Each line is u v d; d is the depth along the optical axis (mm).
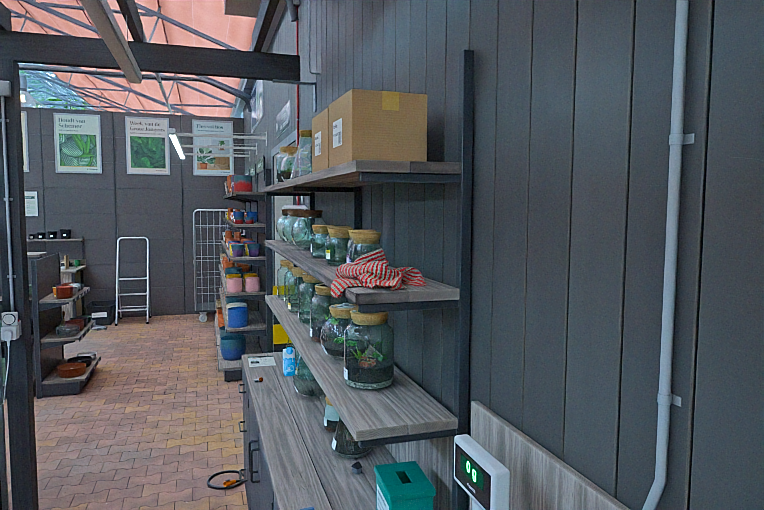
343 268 1532
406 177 1365
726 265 737
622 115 915
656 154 848
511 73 1241
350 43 2574
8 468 3824
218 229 9301
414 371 1856
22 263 2934
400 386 1703
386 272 1460
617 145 927
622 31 911
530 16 1165
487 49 1343
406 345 1928
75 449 4126
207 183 9193
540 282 1148
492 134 1328
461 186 1408
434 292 1403
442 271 1624
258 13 2886
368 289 1405
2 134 2859
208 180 9194
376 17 2185
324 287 2207
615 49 927
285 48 4565
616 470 949
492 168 1331
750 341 707
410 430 1410
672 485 831
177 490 3540
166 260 9094
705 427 773
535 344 1169
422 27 1733
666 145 830
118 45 2199
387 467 1613
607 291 957
